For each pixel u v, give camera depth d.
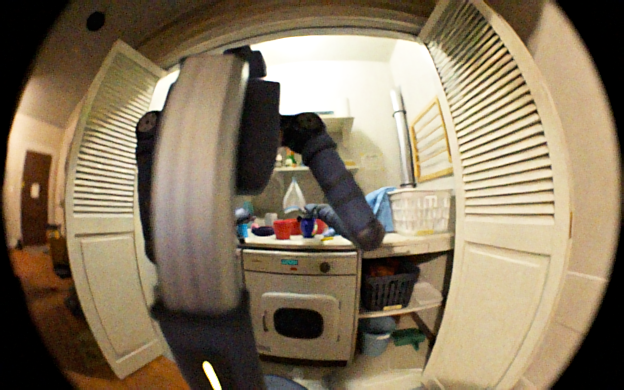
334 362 0.780
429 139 1.124
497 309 0.296
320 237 1.000
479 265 0.439
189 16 0.820
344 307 0.809
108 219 0.532
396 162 1.531
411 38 0.704
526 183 0.275
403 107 1.504
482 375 0.202
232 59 0.232
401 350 0.842
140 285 0.663
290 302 0.800
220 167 0.224
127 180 0.676
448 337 0.486
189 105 0.210
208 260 0.204
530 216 0.256
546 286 0.141
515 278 0.266
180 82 0.206
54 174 1.069
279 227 0.921
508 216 0.344
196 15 0.805
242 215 0.772
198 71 0.215
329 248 0.854
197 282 0.195
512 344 0.167
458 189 0.592
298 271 0.843
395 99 1.470
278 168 1.316
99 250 0.447
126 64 0.497
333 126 1.484
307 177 1.595
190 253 0.197
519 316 0.196
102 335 0.271
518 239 0.286
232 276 0.226
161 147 0.195
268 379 0.501
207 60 0.220
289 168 1.308
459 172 0.582
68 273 0.648
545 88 0.142
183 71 0.208
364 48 1.449
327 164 0.428
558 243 0.137
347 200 0.417
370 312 0.849
